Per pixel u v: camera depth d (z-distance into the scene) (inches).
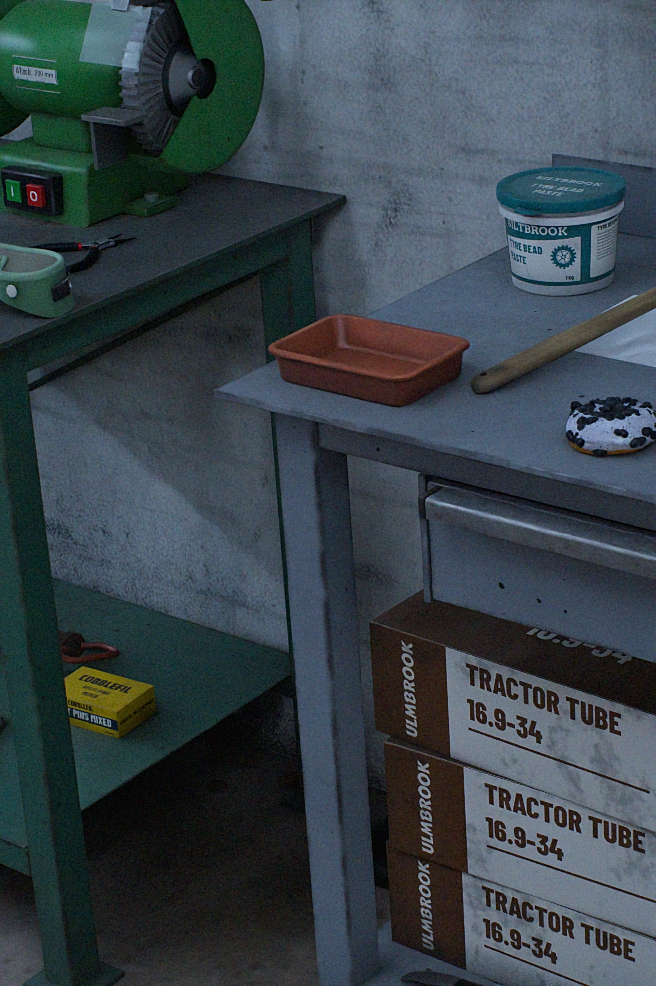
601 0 98.90
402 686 93.77
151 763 114.14
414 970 97.41
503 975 95.79
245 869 119.14
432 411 83.15
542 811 90.96
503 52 103.07
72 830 107.08
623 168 99.56
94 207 109.30
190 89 106.42
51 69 108.25
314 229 113.98
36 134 112.00
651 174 98.77
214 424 123.49
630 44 98.78
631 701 86.37
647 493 75.42
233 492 124.46
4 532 100.28
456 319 91.99
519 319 91.53
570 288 93.54
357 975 96.39
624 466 77.55
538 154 103.86
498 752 91.44
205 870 119.29
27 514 100.29
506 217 93.46
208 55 106.08
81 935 109.19
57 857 106.66
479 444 80.08
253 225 107.99
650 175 98.82
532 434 80.60
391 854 97.48
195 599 129.56
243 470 123.35
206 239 106.44
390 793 95.75
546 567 81.42
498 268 97.51
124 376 126.64
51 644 103.27
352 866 94.37
